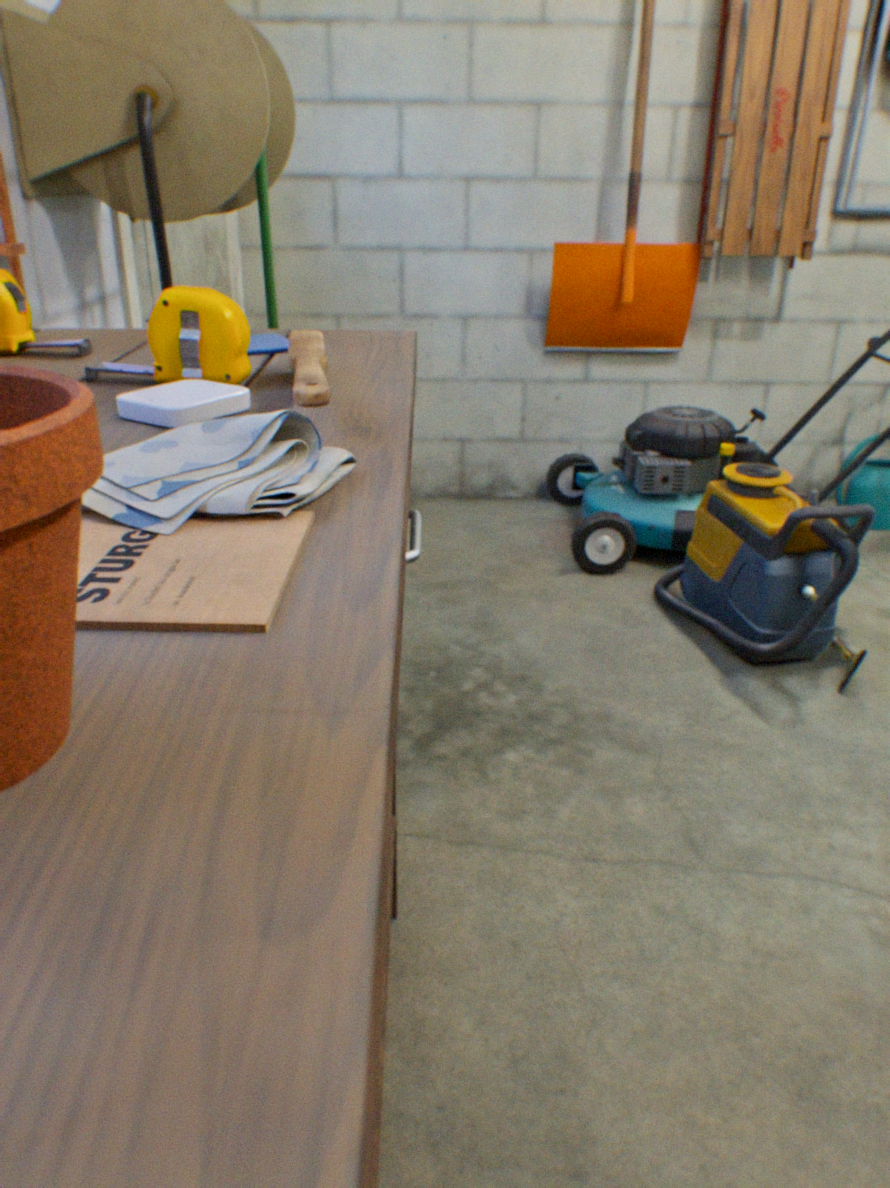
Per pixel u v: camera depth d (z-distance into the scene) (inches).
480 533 109.19
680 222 106.88
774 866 56.81
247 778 10.29
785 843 58.79
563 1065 43.90
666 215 106.53
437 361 113.70
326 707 11.67
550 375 114.63
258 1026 7.28
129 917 8.34
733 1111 41.75
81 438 9.14
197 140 49.84
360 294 110.07
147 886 8.71
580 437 118.20
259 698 11.85
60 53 47.11
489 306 110.86
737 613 80.49
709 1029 45.83
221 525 17.19
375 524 17.77
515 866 56.63
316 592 14.87
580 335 110.59
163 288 51.76
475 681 77.31
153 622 13.49
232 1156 6.31
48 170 49.55
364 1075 6.93
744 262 108.92
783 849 58.26
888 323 112.23
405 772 65.45
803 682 77.66
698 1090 42.72
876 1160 39.64
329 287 109.67
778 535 72.98
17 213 49.66
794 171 98.73
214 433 20.10
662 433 99.32
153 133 49.66
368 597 14.71
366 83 100.21
